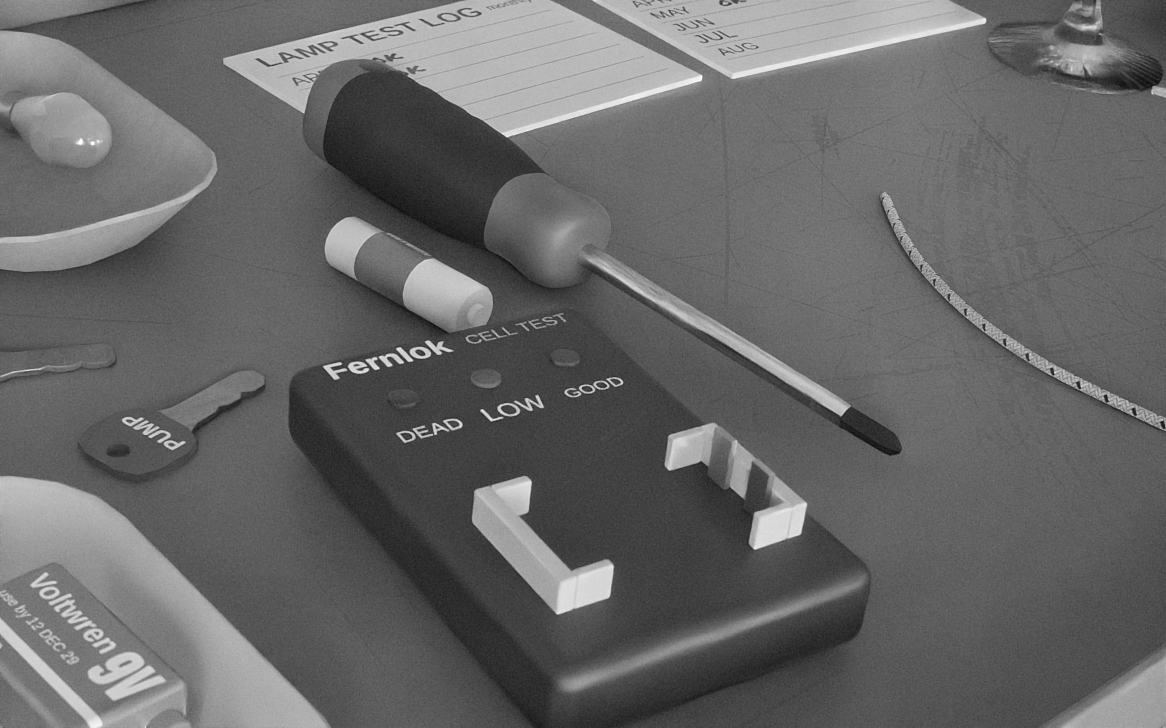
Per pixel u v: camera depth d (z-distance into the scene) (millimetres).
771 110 621
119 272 493
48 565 357
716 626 362
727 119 611
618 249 529
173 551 398
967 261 545
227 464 426
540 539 364
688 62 648
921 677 387
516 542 365
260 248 510
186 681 353
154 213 478
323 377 419
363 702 365
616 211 549
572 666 347
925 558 422
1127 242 566
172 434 430
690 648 359
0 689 334
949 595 411
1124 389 493
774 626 370
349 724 359
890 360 493
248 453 430
